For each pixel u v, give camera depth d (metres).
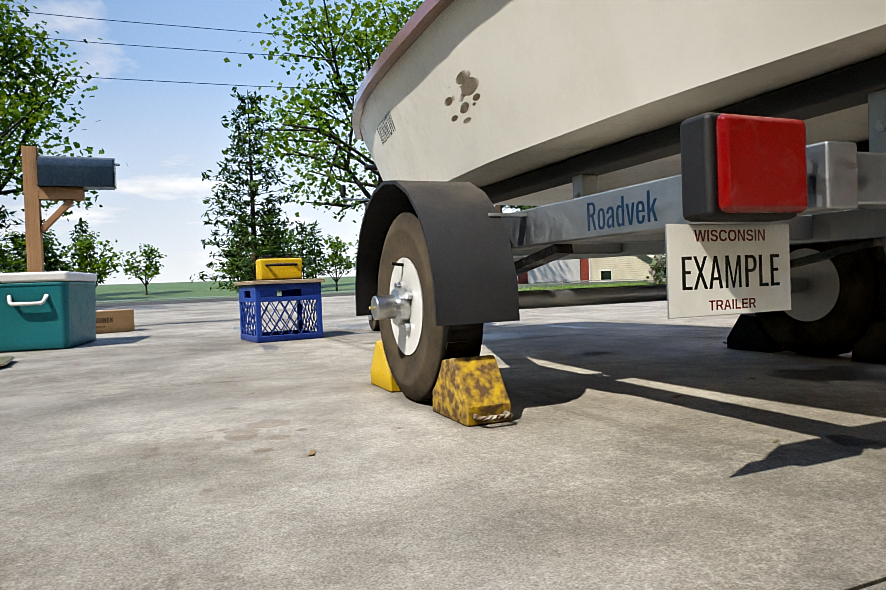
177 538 0.696
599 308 5.139
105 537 0.706
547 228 1.247
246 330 3.323
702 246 0.709
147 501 0.823
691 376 1.638
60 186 4.658
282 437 1.145
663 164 1.597
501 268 1.236
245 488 0.861
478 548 0.640
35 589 0.587
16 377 2.150
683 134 0.695
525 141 1.322
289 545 0.665
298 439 1.125
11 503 0.836
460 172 1.633
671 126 1.160
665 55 0.958
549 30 1.142
